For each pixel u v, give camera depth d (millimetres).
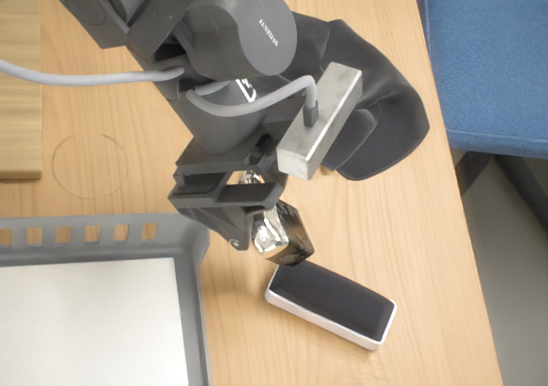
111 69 1126
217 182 894
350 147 1124
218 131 871
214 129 870
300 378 1019
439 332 1066
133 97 1117
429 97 1184
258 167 859
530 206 1931
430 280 1088
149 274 1020
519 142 1535
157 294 1013
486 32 1592
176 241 1038
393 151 1142
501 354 1894
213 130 871
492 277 1956
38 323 980
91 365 973
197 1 791
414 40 1214
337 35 1189
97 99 1108
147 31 800
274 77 1144
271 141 871
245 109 794
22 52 1095
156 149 1096
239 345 1022
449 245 1110
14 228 976
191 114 865
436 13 1600
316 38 1172
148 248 1040
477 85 1553
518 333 1917
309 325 1044
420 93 1184
